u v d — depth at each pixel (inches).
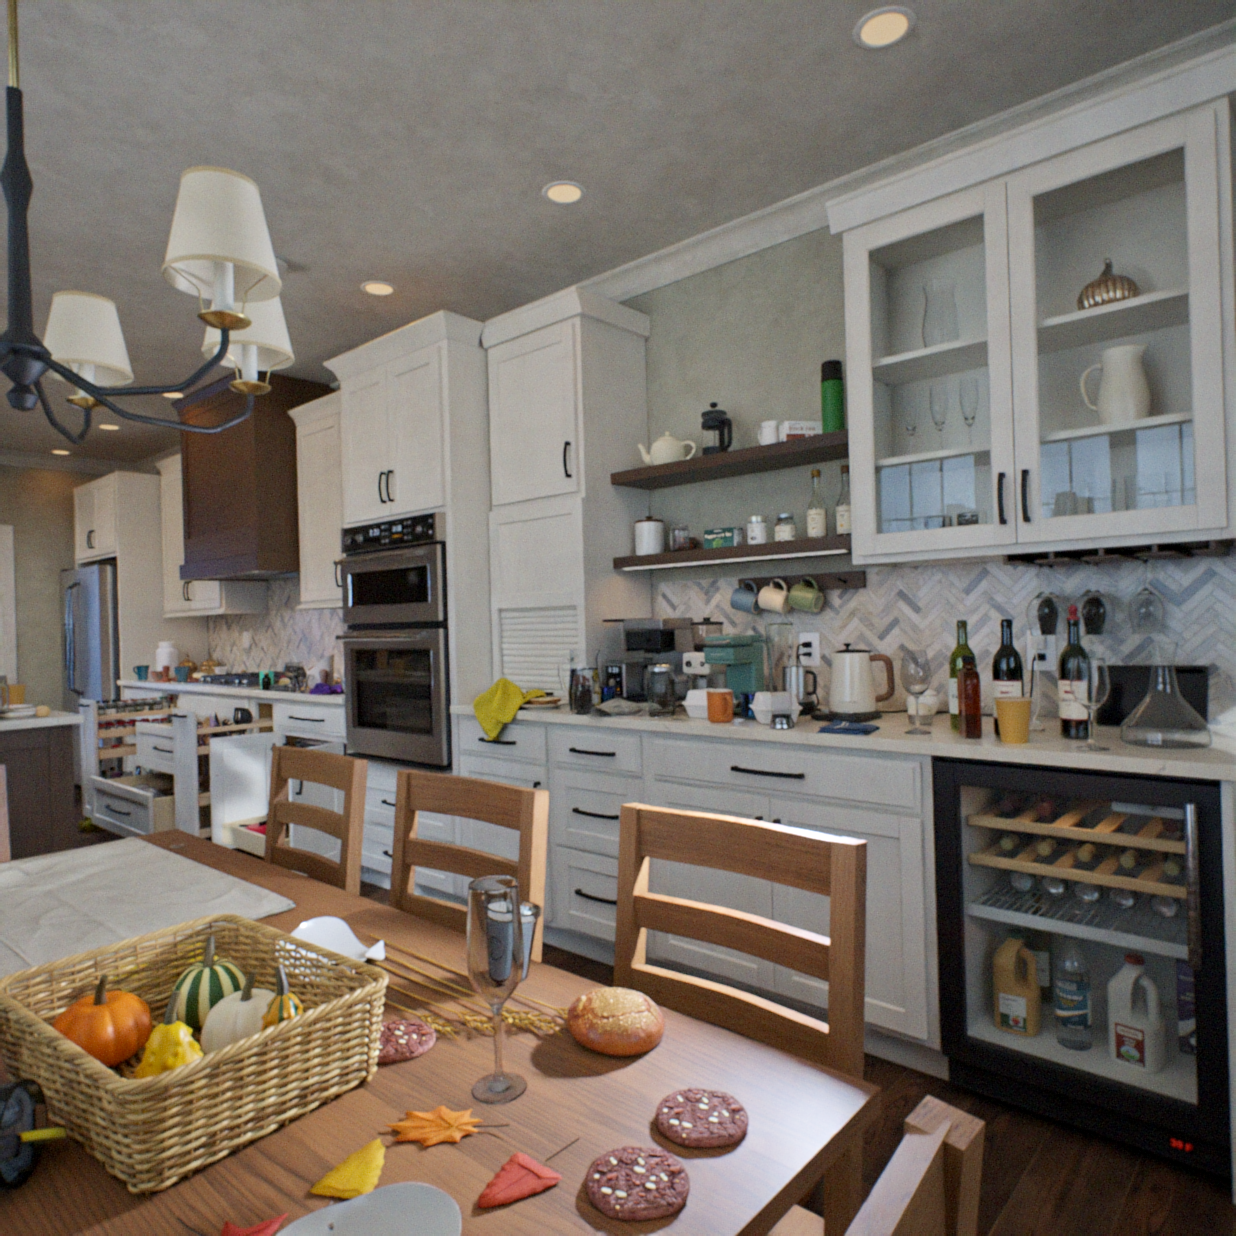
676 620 123.13
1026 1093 79.69
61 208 114.63
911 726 95.06
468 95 92.68
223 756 169.14
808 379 119.74
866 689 102.13
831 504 117.70
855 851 42.25
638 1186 27.61
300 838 148.03
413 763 141.96
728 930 47.74
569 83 91.11
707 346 131.34
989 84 93.37
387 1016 41.03
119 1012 36.32
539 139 101.51
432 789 65.66
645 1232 26.08
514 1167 29.26
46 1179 29.45
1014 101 96.63
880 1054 92.05
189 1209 27.71
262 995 37.59
